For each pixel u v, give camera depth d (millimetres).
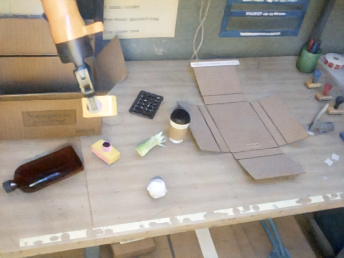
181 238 1824
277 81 1742
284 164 1334
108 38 1622
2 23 1317
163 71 1678
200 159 1339
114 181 1222
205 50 1793
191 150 1363
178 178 1265
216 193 1243
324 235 2167
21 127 1260
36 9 1472
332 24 1885
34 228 1070
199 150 1369
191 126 1404
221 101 1576
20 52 1352
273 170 1297
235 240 1856
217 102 1569
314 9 1801
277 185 1302
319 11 1815
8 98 1122
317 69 1860
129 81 1596
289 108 1612
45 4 875
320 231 2113
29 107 1218
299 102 1651
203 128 1428
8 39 1332
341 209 2006
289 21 1808
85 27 902
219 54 1828
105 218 1123
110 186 1206
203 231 1866
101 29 888
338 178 1363
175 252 1768
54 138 1316
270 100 1597
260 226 2071
